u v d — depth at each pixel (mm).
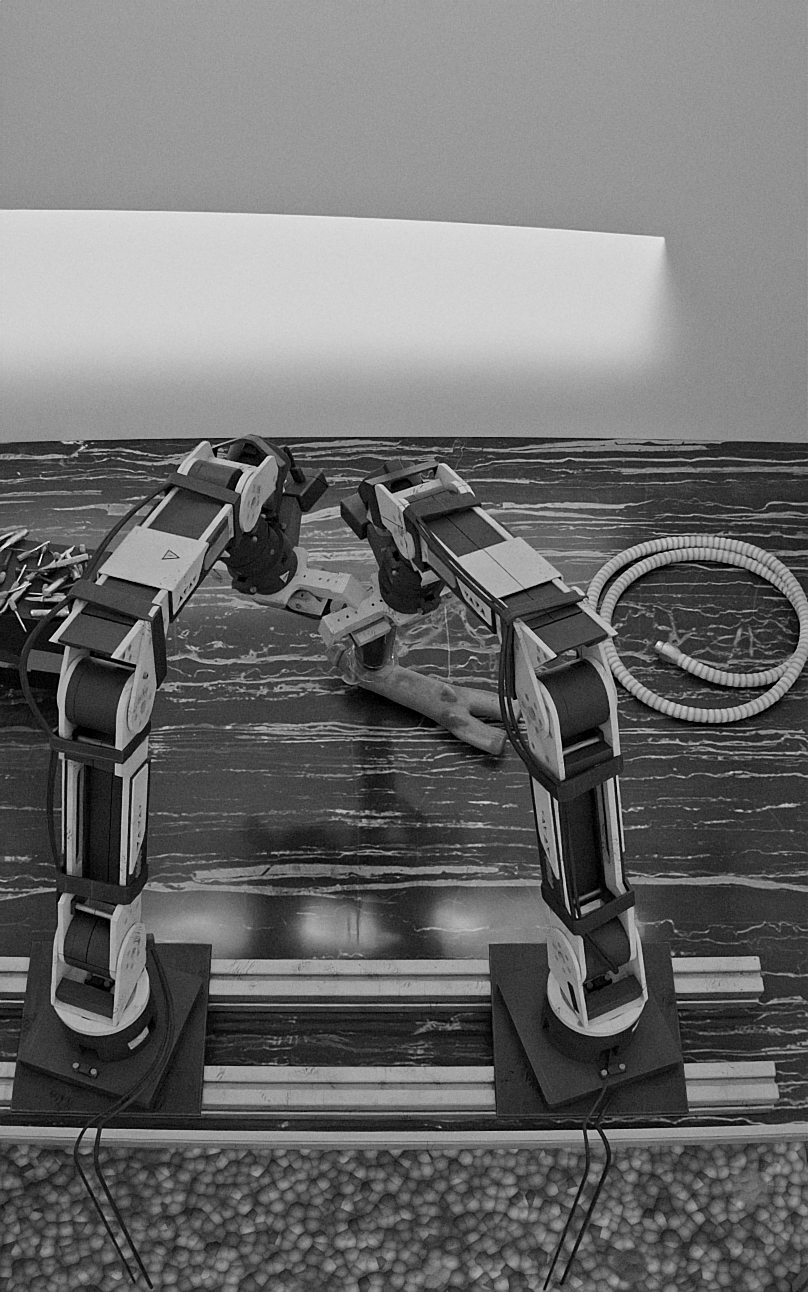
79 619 1181
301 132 1643
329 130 1641
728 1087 1418
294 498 1471
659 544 1880
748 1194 2198
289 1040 1500
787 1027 1498
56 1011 1381
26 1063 1423
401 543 1368
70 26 1528
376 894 1600
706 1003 1501
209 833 1648
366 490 1402
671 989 1476
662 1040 1427
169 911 1590
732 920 1574
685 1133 1449
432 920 1580
